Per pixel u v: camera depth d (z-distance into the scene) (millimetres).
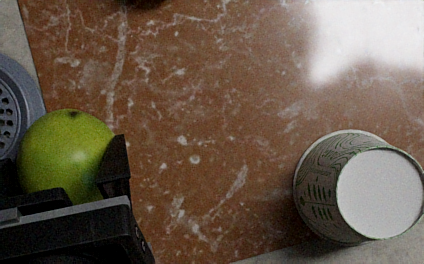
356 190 485
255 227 589
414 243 590
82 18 595
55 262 432
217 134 592
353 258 589
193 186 590
